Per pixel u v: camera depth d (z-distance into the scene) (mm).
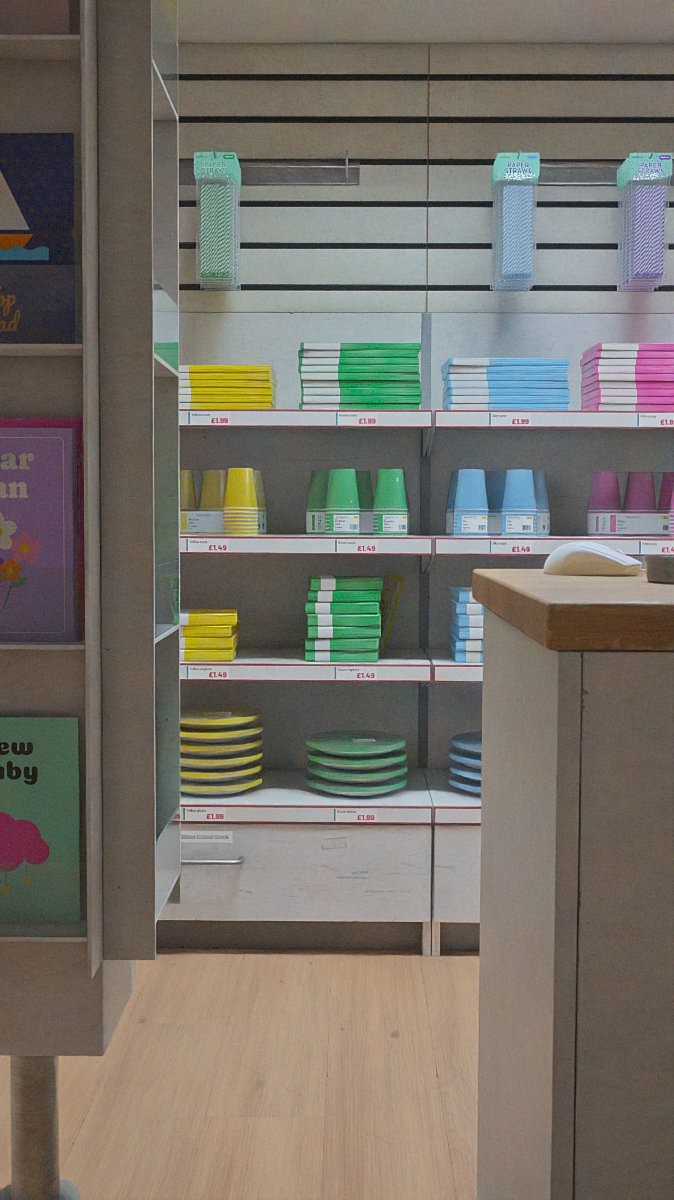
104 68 1036
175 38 1186
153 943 1079
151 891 1076
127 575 1060
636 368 2805
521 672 1184
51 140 1030
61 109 1038
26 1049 1086
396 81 3045
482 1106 1509
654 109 3043
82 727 1068
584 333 3076
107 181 1041
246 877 2756
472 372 2813
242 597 3124
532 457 3096
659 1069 993
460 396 2808
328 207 3065
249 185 3064
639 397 2806
